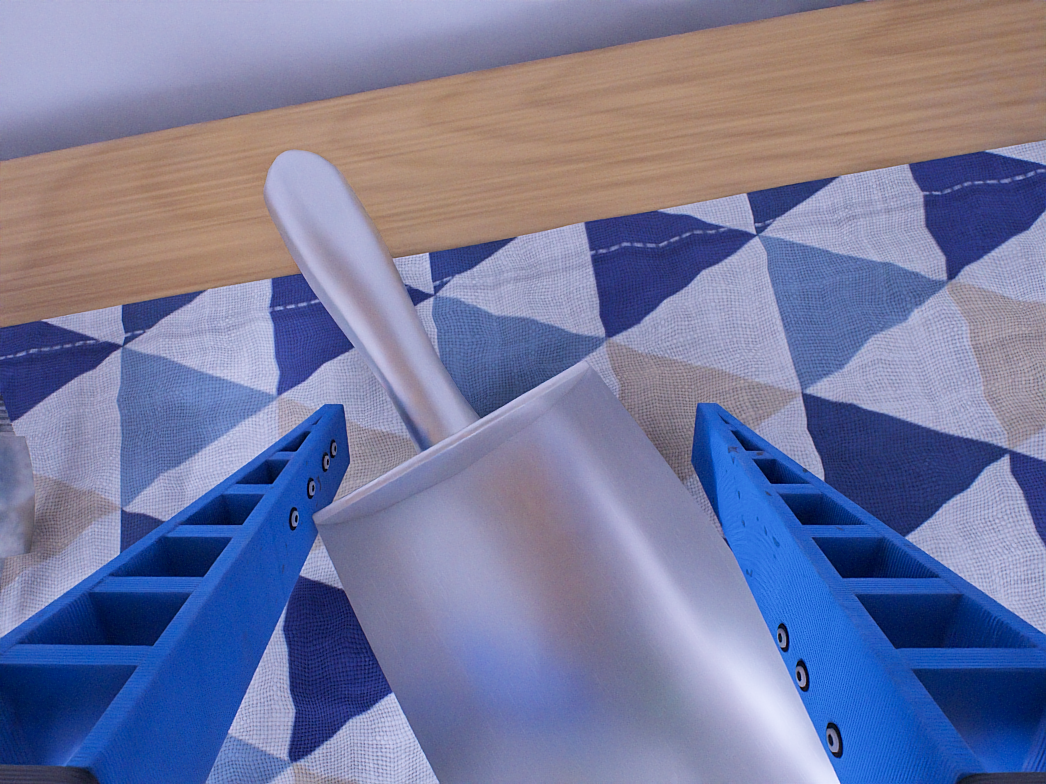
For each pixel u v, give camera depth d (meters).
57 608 0.073
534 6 0.185
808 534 0.085
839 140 0.156
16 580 0.145
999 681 0.064
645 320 0.148
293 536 0.102
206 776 0.073
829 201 0.151
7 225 0.170
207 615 0.074
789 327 0.144
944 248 0.146
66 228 0.168
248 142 0.170
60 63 0.179
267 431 0.149
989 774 0.052
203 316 0.157
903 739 0.060
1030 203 0.147
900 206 0.149
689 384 0.143
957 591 0.074
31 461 0.152
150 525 0.145
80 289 0.163
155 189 0.169
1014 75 0.157
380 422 0.146
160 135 0.173
